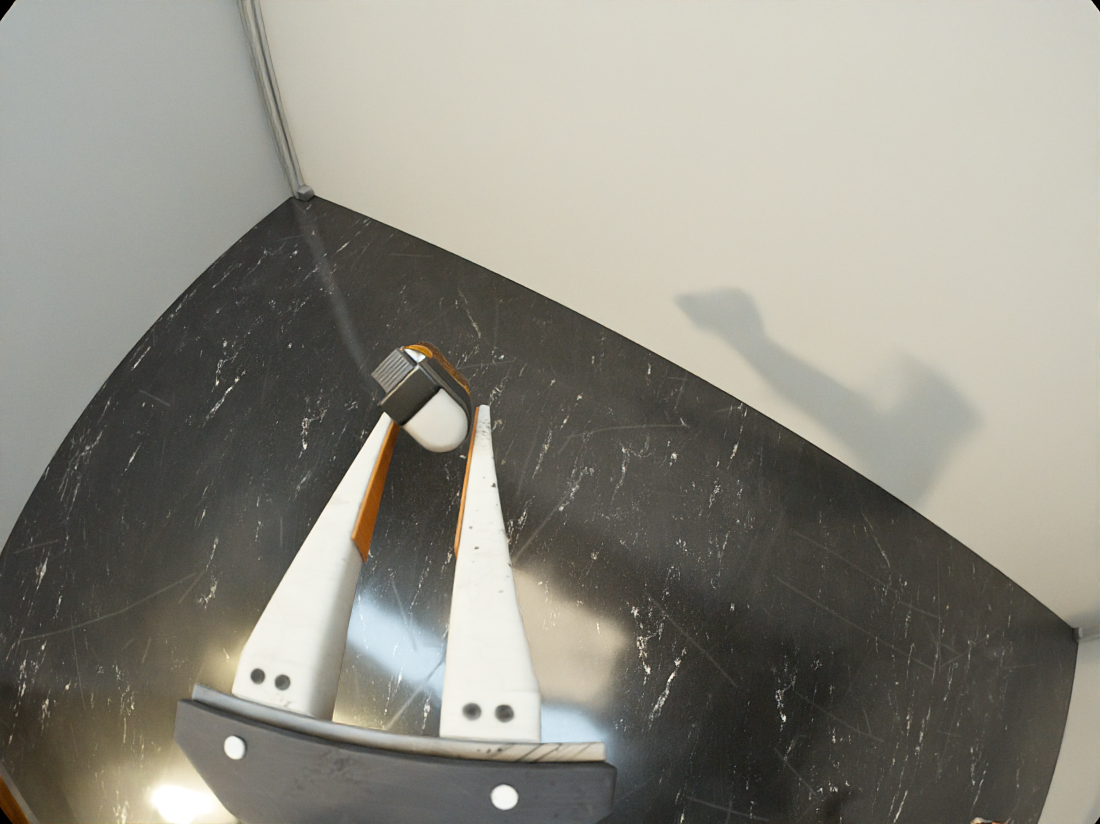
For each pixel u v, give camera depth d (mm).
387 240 554
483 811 71
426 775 76
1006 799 256
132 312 419
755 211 314
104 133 260
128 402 407
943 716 332
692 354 481
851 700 348
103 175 288
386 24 307
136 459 380
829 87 207
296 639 97
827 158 247
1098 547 272
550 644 363
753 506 439
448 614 365
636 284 445
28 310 264
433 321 500
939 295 265
